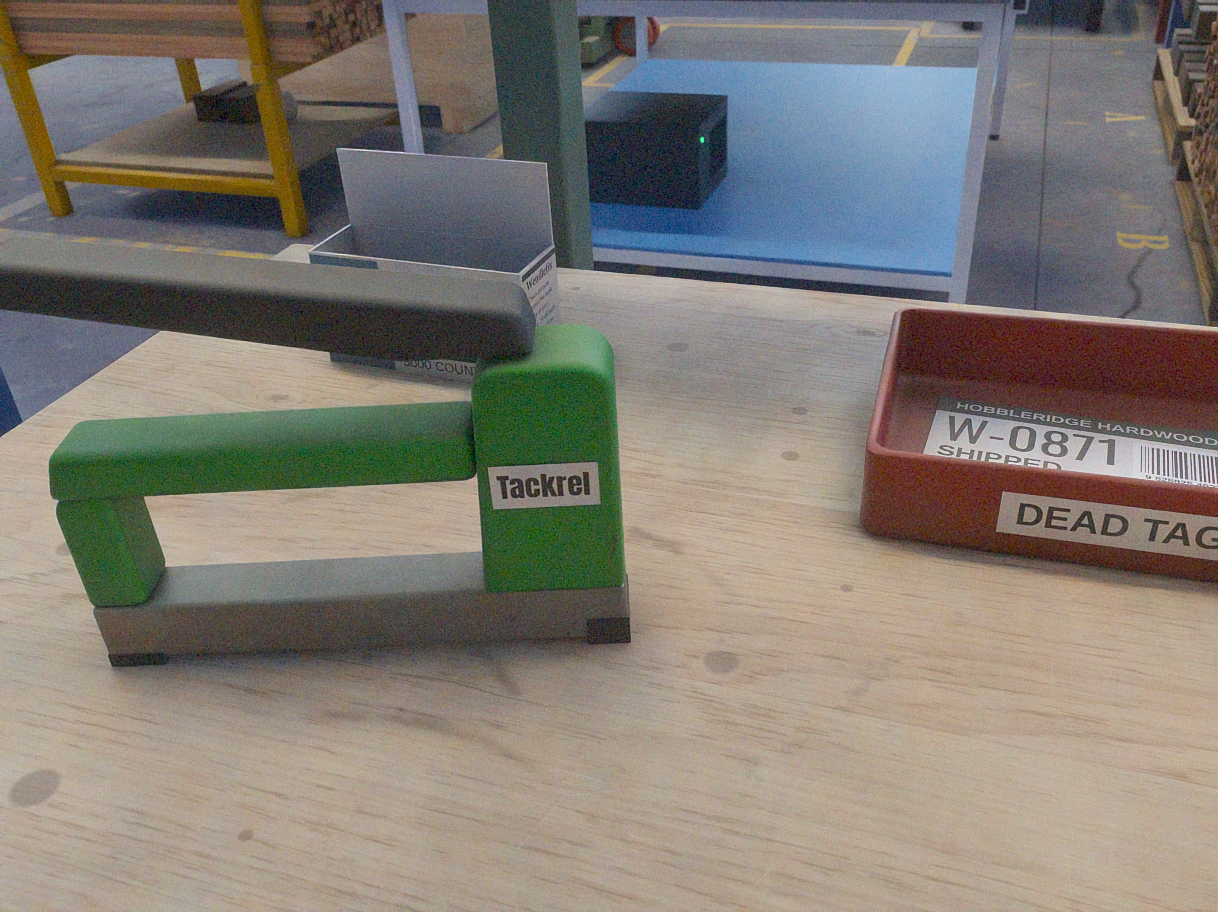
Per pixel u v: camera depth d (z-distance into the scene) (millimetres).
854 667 366
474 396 326
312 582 378
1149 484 378
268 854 315
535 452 336
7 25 3258
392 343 319
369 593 371
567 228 659
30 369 2618
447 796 329
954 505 405
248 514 461
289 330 316
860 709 350
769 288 626
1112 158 3490
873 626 382
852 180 2767
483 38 4052
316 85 4215
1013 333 494
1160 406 488
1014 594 393
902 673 362
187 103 3999
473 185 534
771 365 548
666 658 374
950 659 367
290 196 3200
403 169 544
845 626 383
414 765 340
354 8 3145
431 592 370
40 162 3453
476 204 539
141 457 339
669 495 457
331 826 322
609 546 355
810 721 347
